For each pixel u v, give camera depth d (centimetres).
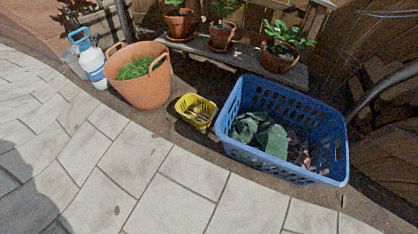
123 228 44.2
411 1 54.6
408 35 60.6
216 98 85.6
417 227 46.7
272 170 53.9
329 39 83.2
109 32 94.3
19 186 48.5
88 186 51.7
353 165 61.7
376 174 49.1
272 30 53.2
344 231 43.7
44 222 41.7
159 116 76.7
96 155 61.0
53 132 65.1
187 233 46.2
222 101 84.5
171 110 79.0
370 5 57.8
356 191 53.1
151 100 70.8
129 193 53.4
